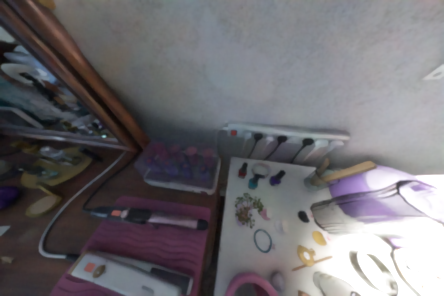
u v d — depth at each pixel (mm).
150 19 267
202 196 397
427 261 313
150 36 288
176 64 321
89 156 443
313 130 404
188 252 313
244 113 401
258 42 263
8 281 303
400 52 256
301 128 411
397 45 249
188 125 489
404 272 304
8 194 391
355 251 309
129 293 228
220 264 302
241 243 325
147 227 346
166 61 320
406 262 310
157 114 470
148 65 336
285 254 314
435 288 295
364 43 249
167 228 343
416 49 252
